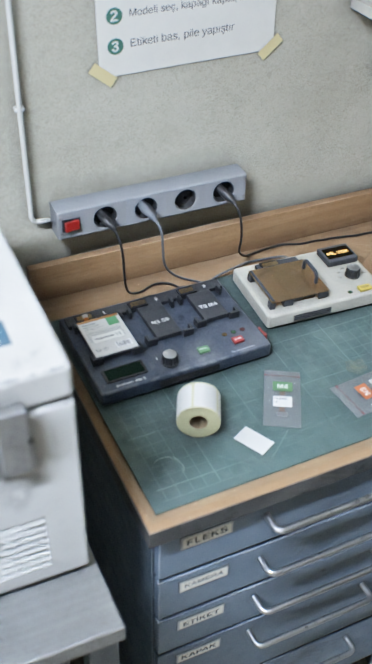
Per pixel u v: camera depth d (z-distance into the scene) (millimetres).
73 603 981
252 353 1292
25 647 936
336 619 1534
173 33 1241
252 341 1302
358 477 1234
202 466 1145
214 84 1329
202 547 1171
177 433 1190
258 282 1382
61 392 805
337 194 1596
